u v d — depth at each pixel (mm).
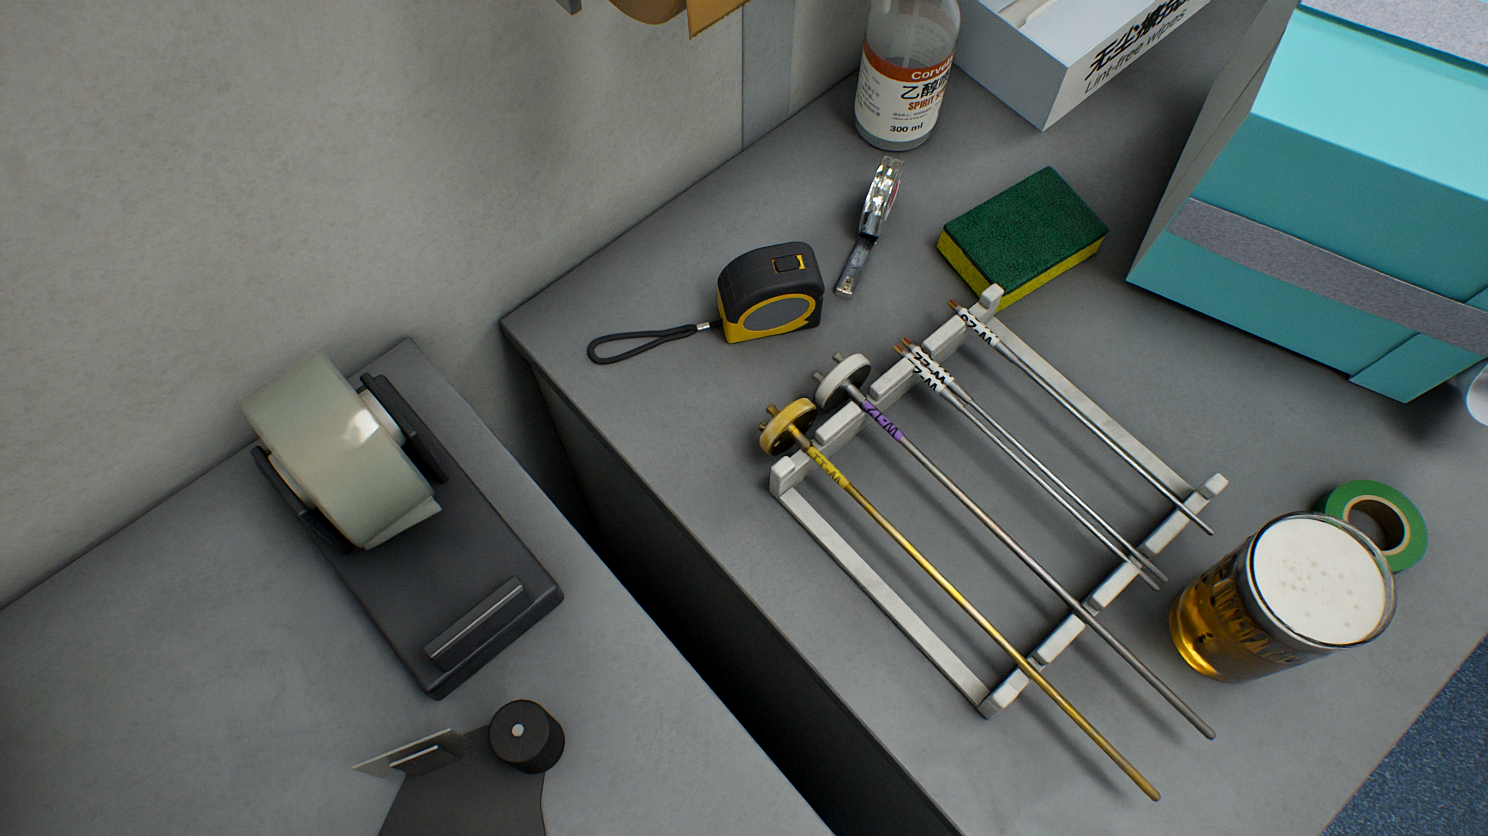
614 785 551
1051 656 591
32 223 443
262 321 577
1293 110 555
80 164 439
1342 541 544
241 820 543
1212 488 637
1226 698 622
